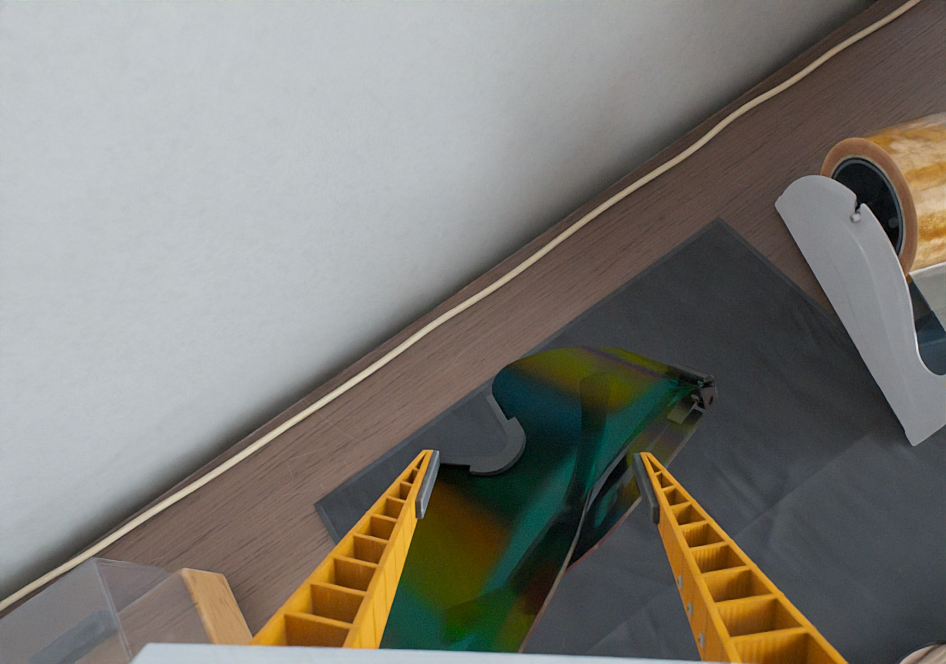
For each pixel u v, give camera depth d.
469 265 0.553
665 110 0.551
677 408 0.224
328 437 0.488
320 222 0.413
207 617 0.391
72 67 0.268
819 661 0.111
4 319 0.336
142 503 0.537
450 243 0.512
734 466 0.432
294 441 0.492
